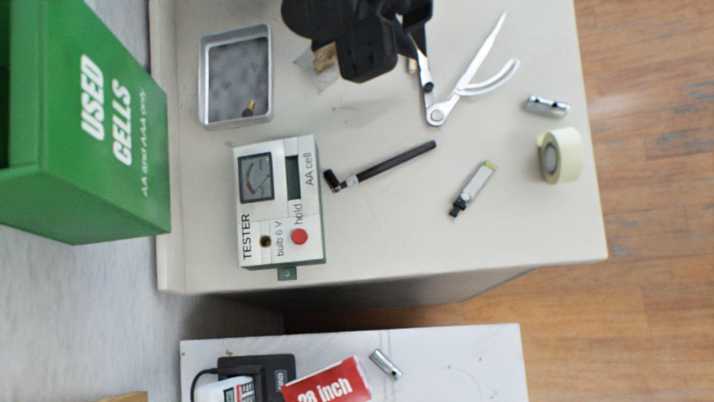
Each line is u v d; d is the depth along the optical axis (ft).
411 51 1.744
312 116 2.034
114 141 1.108
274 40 2.122
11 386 1.209
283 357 1.925
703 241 3.938
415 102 1.905
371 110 1.957
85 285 1.556
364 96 1.972
